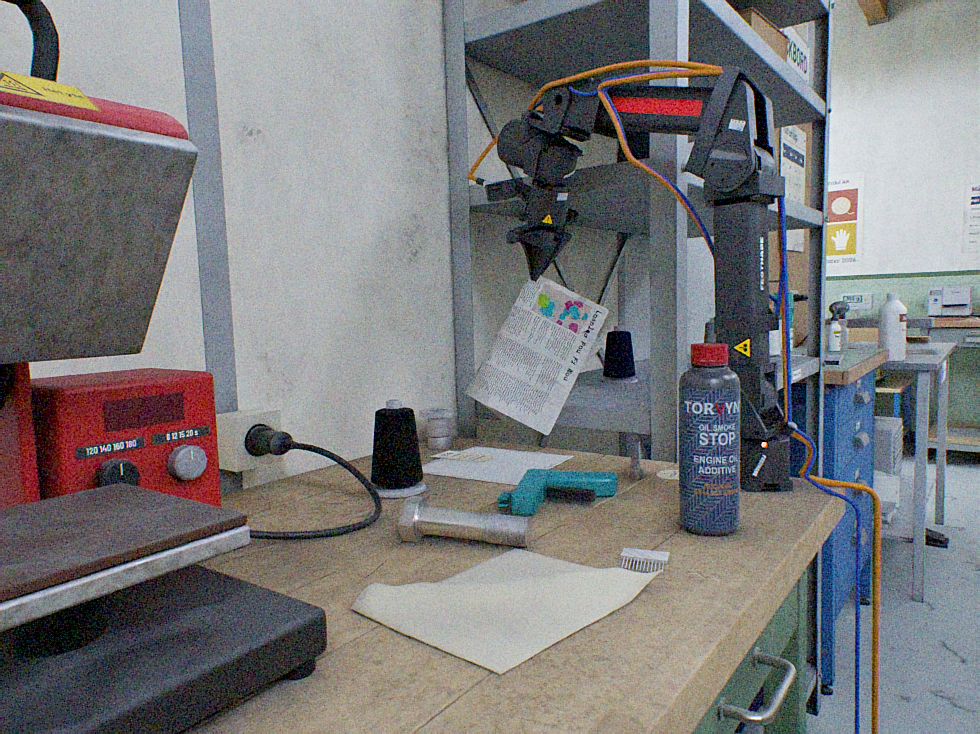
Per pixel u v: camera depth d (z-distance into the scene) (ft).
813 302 5.854
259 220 2.924
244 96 2.851
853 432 6.858
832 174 17.104
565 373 3.415
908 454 15.386
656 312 3.231
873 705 2.739
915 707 6.145
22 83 1.168
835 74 16.881
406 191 3.635
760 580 1.816
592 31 3.623
